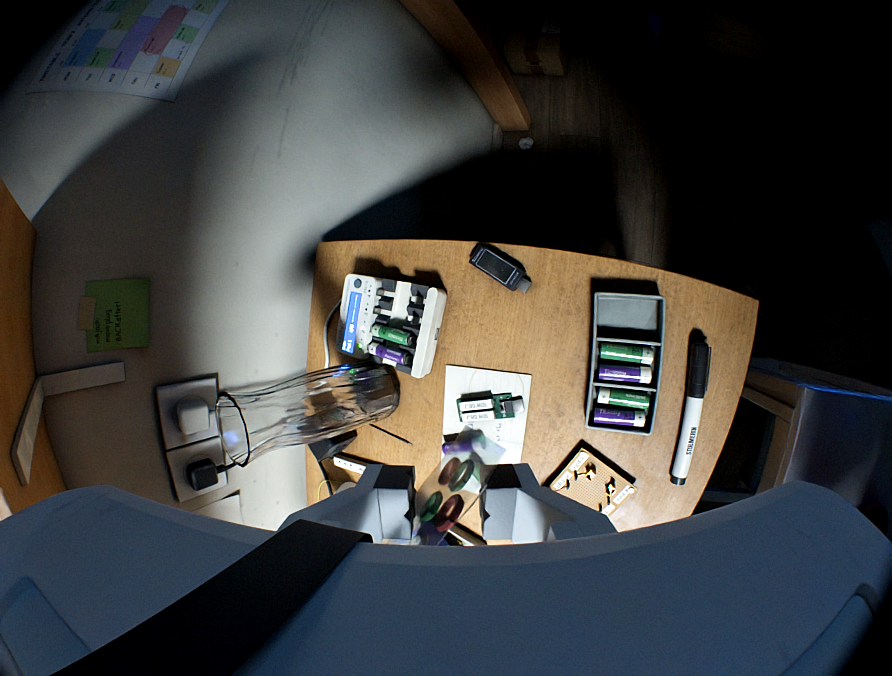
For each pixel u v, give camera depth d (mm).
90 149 124
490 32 594
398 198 569
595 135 728
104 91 94
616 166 727
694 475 220
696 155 556
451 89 583
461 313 326
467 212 840
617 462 263
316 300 437
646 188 696
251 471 442
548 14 508
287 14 197
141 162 184
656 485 243
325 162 396
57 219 128
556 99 750
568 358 276
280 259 396
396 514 80
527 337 294
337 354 431
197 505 361
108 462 239
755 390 229
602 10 454
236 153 277
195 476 324
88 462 215
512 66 742
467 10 336
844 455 91
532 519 69
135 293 235
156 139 185
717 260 623
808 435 127
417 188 610
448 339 339
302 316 462
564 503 63
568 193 838
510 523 77
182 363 312
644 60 498
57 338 167
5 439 59
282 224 378
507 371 311
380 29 332
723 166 509
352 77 354
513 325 299
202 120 217
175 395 305
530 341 293
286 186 359
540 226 914
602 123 699
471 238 907
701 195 595
